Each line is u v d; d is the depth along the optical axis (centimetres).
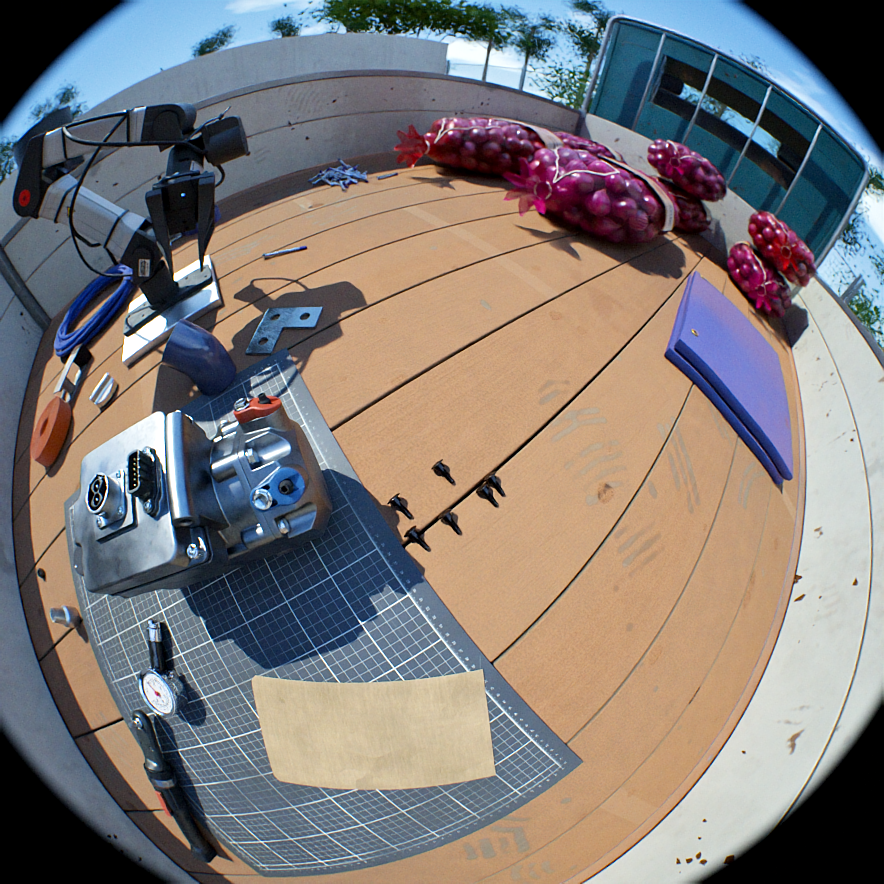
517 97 85.9
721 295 51.9
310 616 21.8
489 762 15.7
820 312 45.0
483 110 87.6
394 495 26.9
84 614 14.9
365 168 74.5
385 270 44.2
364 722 17.4
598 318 43.9
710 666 19.0
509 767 15.4
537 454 31.3
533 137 65.4
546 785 13.8
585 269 51.6
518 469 30.3
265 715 16.2
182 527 12.6
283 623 21.1
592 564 26.0
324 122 63.1
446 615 23.1
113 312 36.4
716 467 32.6
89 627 14.4
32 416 24.8
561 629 22.9
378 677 19.9
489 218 57.9
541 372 36.7
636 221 50.3
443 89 70.6
